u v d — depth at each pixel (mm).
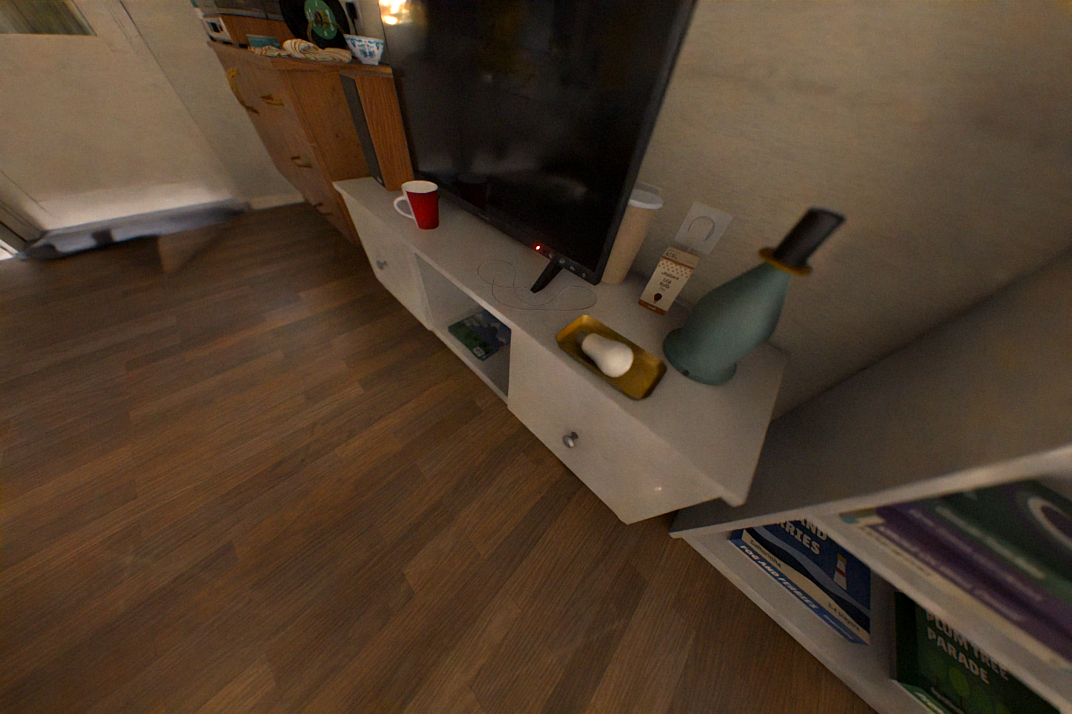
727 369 432
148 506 577
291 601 512
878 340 435
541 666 497
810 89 355
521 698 467
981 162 291
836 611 492
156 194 1388
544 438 715
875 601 551
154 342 868
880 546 349
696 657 528
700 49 409
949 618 304
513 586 573
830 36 321
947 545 312
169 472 628
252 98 1041
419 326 1071
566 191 459
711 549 590
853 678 467
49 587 466
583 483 739
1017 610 274
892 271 387
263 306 1042
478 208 655
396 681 462
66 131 1097
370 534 603
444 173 678
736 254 519
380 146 752
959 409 272
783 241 314
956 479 237
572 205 465
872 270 401
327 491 649
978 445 235
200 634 463
